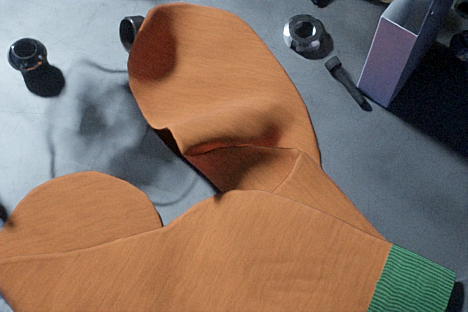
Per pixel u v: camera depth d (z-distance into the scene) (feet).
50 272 1.335
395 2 1.390
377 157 1.501
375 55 1.442
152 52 1.542
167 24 1.585
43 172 1.459
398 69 1.433
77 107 1.523
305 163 1.446
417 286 1.351
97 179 1.445
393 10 1.420
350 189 1.467
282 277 1.357
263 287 1.355
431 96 1.570
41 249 1.377
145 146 1.490
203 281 1.363
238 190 1.427
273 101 1.517
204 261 1.376
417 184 1.477
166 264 1.370
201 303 1.345
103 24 1.622
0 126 1.501
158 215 1.421
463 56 1.557
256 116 1.473
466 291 1.383
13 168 1.461
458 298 1.377
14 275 1.313
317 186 1.433
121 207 1.421
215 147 1.422
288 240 1.371
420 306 1.342
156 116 1.511
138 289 1.346
